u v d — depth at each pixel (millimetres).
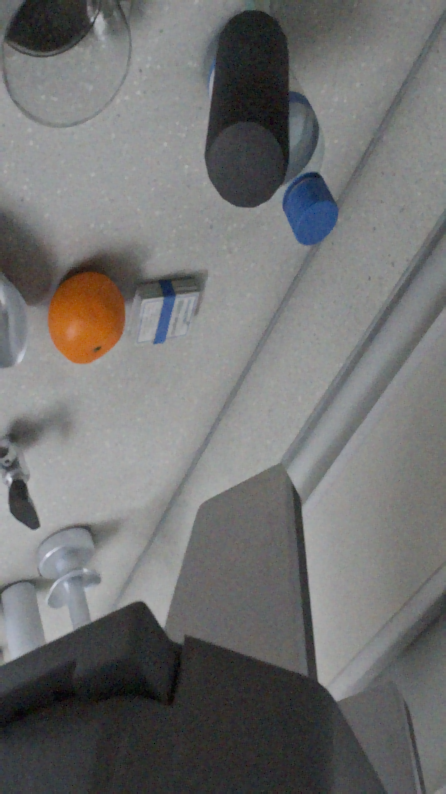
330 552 716
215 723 77
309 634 122
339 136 680
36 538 925
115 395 799
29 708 84
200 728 76
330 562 716
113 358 758
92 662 78
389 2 604
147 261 687
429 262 664
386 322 706
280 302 808
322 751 79
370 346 723
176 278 717
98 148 584
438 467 612
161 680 79
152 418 855
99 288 640
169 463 934
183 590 139
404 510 641
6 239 606
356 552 688
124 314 667
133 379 793
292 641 115
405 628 644
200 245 701
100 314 638
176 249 691
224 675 81
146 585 1061
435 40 644
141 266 688
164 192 640
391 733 162
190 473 962
